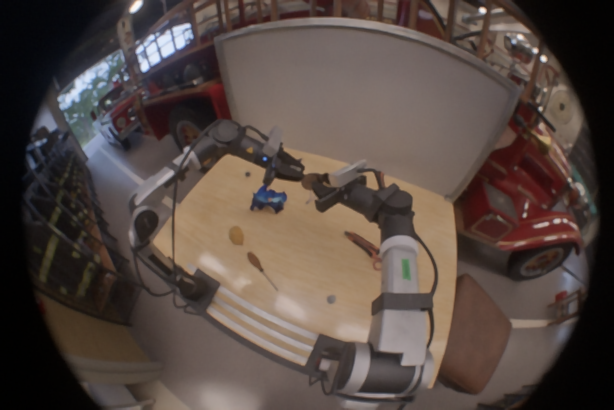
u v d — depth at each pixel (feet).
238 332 1.557
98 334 1.233
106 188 6.884
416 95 1.695
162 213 5.607
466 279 2.540
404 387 0.305
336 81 2.008
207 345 3.171
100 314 1.879
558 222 1.351
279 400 2.451
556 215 1.484
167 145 8.780
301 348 1.439
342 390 0.338
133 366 1.470
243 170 3.036
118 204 5.960
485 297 2.176
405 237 0.709
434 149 2.138
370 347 0.445
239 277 1.947
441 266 1.944
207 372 2.692
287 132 3.064
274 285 1.907
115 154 9.809
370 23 1.143
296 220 2.421
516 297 3.036
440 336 1.396
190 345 3.076
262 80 2.335
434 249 2.101
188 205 2.592
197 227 2.346
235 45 1.863
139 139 10.464
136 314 3.203
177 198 6.045
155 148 8.813
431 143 2.095
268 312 1.719
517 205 2.804
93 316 1.494
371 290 1.851
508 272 3.471
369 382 0.334
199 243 2.194
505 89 0.869
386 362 0.374
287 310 1.740
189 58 3.183
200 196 2.701
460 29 12.690
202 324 3.501
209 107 4.246
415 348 0.374
